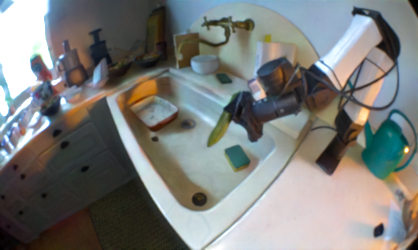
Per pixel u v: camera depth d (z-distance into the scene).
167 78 0.877
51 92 0.654
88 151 0.847
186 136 0.650
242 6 0.491
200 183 0.479
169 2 0.853
